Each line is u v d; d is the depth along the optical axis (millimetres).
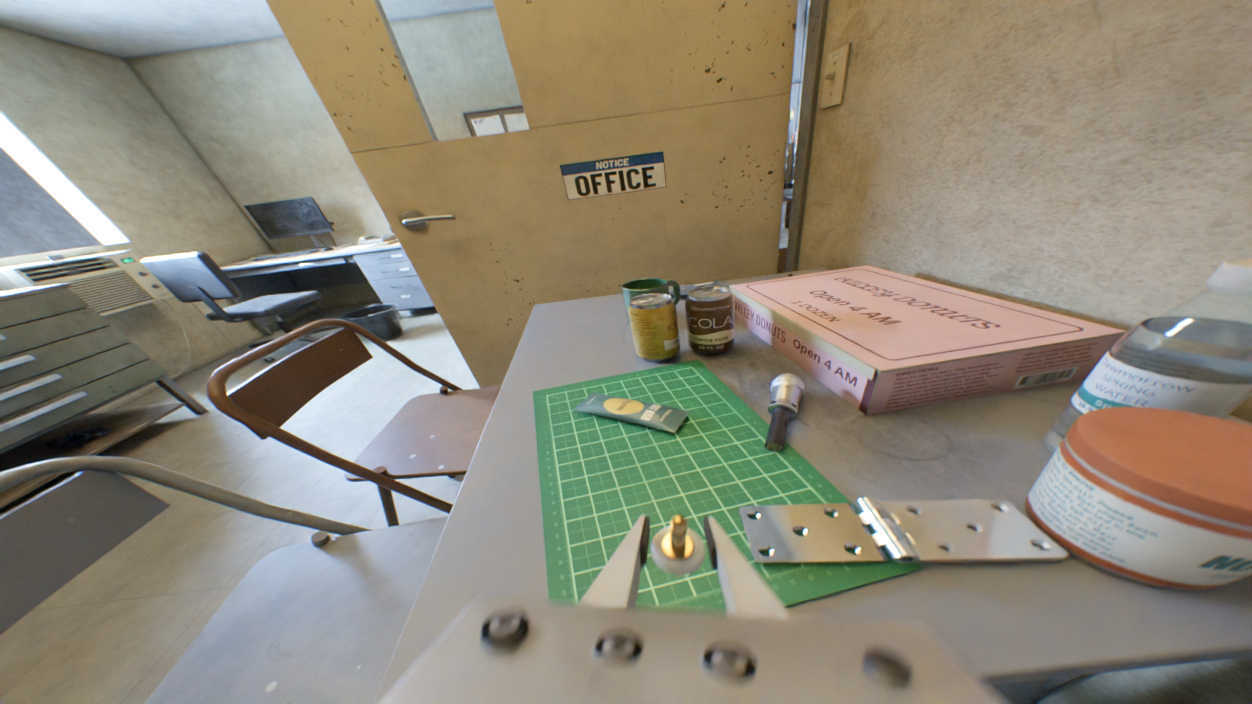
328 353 860
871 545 261
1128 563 223
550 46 790
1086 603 222
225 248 3028
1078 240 432
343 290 3744
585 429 433
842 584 246
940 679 57
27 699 807
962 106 526
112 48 2458
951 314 456
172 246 2654
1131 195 382
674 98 858
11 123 2024
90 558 458
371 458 813
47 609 1005
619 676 59
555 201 977
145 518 512
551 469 379
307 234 3190
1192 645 200
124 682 815
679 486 338
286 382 750
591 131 887
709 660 62
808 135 869
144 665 842
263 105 2823
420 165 908
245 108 2827
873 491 312
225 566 1063
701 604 245
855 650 64
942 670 59
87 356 1566
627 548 139
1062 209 440
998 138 490
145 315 2414
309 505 1247
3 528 402
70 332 1533
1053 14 410
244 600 541
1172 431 220
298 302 2568
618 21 773
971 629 218
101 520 472
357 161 894
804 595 242
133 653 870
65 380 1490
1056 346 373
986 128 502
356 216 3335
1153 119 356
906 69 599
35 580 416
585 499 338
